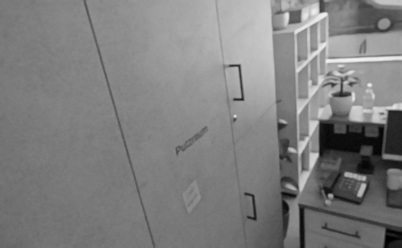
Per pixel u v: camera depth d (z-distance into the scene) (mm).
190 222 901
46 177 503
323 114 2089
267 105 1386
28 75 464
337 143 2163
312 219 1735
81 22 534
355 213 1568
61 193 529
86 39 546
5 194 450
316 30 2923
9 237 460
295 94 2436
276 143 1547
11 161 453
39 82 479
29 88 467
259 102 1297
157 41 709
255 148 1303
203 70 892
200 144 912
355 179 1738
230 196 1126
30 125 473
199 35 858
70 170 540
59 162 521
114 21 596
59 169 522
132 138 666
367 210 1574
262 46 1273
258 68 1255
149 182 727
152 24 689
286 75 2413
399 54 3645
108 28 585
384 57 3736
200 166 923
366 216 1536
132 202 683
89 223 586
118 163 637
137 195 695
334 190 1726
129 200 674
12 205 460
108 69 593
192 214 907
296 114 2503
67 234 546
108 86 601
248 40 1146
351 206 1622
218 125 1000
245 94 1165
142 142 694
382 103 3874
